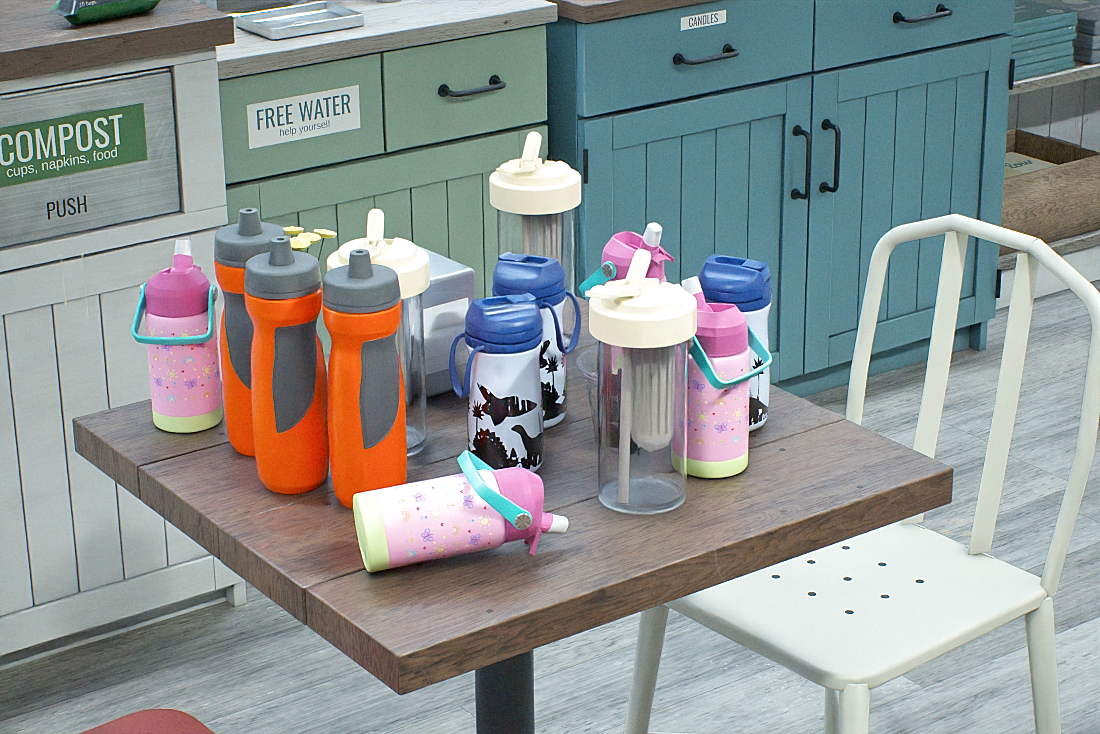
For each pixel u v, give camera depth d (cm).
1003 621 265.6
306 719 333.8
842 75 420.2
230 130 353.3
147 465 233.5
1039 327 480.9
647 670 278.8
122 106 327.5
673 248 409.5
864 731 253.2
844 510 222.9
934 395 282.8
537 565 211.2
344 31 364.0
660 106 397.6
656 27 391.5
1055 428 430.7
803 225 425.7
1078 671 344.3
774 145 416.4
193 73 332.1
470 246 387.6
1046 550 382.6
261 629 359.9
